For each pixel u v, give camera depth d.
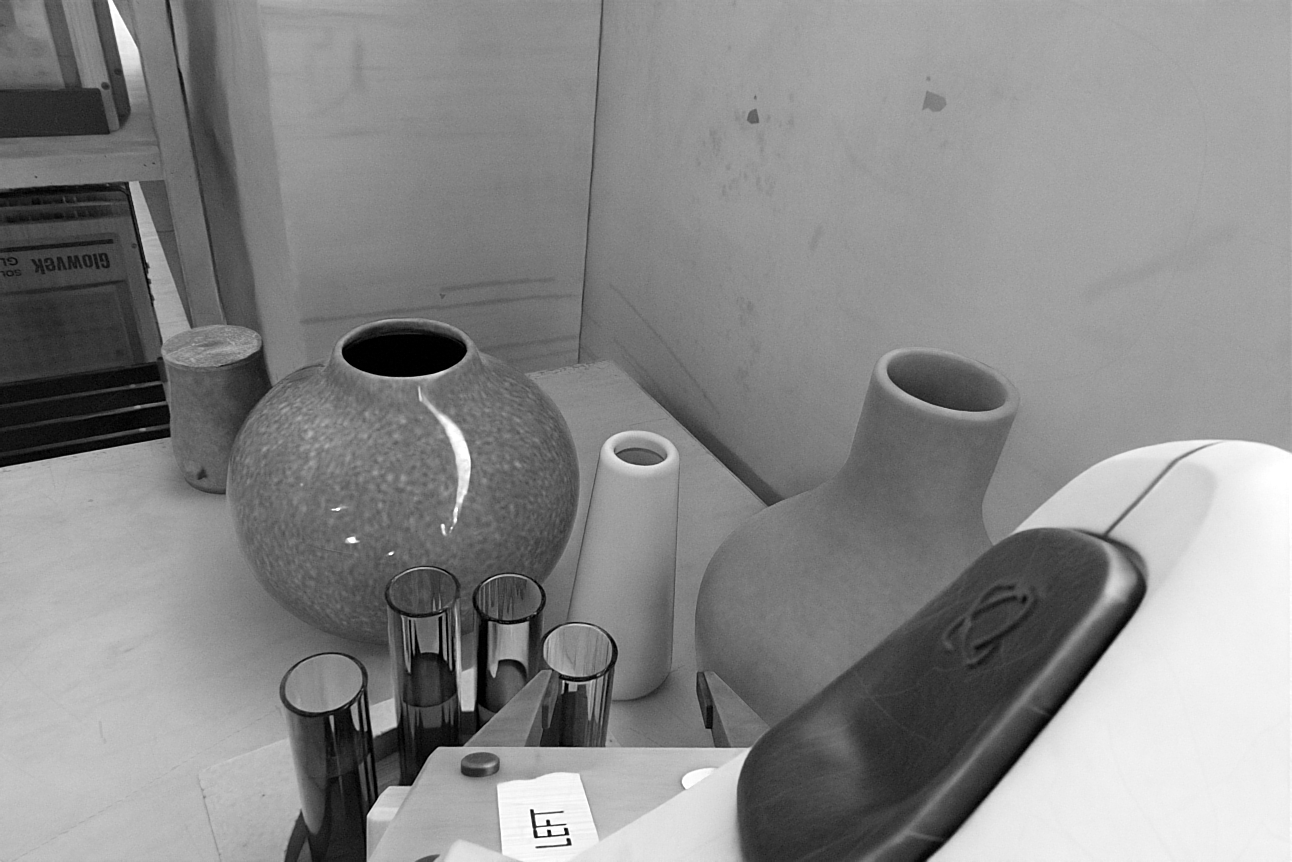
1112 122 0.435
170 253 2.646
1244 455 0.054
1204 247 0.411
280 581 0.458
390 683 0.494
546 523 0.483
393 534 0.436
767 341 0.711
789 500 0.448
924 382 0.395
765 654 0.390
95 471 0.623
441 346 0.524
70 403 1.307
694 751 0.148
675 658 0.531
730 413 0.778
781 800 0.056
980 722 0.050
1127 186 0.436
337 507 0.434
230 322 1.380
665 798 0.130
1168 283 0.429
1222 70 0.389
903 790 0.051
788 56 0.621
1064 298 0.478
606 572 0.456
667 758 0.145
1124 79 0.426
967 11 0.492
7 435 1.225
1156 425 0.449
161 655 0.495
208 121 1.089
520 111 0.827
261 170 0.825
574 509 0.517
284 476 0.444
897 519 0.373
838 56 0.581
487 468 0.457
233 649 0.503
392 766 0.369
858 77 0.570
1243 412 0.412
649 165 0.807
